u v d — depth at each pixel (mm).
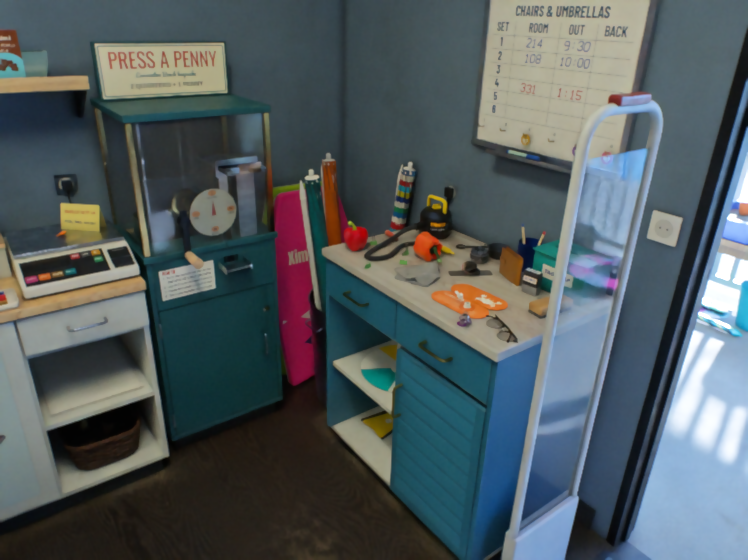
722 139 1428
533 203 1953
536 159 1841
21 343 1759
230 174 1954
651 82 1540
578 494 2089
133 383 2114
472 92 2060
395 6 2284
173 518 2069
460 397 1634
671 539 2044
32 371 2179
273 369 2495
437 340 1660
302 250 2672
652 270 1660
